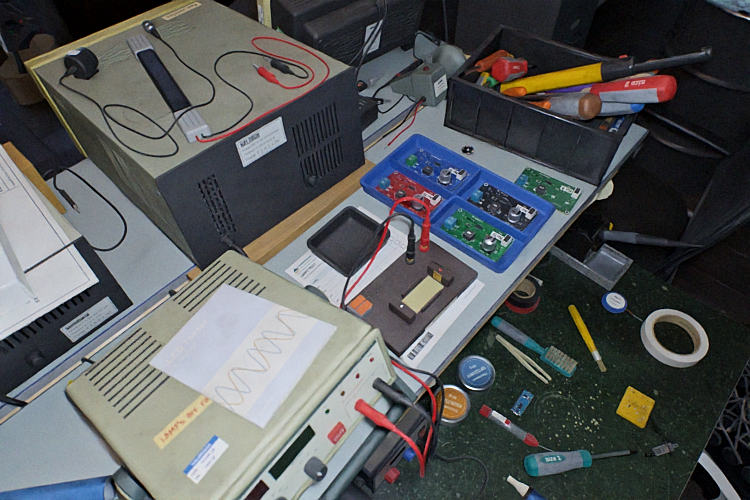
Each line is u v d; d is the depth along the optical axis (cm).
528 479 77.7
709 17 169.1
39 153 233.7
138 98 61.9
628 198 147.1
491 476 78.0
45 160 230.9
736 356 89.5
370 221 68.9
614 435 81.5
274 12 81.1
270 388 42.7
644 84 63.6
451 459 78.4
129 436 43.0
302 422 40.9
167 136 56.4
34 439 54.0
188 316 51.7
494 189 74.4
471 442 81.1
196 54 68.1
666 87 61.9
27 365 56.7
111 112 60.3
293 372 43.3
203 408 43.2
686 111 190.0
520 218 70.7
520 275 66.1
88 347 61.9
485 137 80.7
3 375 55.1
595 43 284.2
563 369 87.1
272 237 67.9
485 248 67.1
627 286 98.5
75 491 48.2
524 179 74.6
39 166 228.5
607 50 279.9
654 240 88.8
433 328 61.4
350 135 68.9
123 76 65.6
